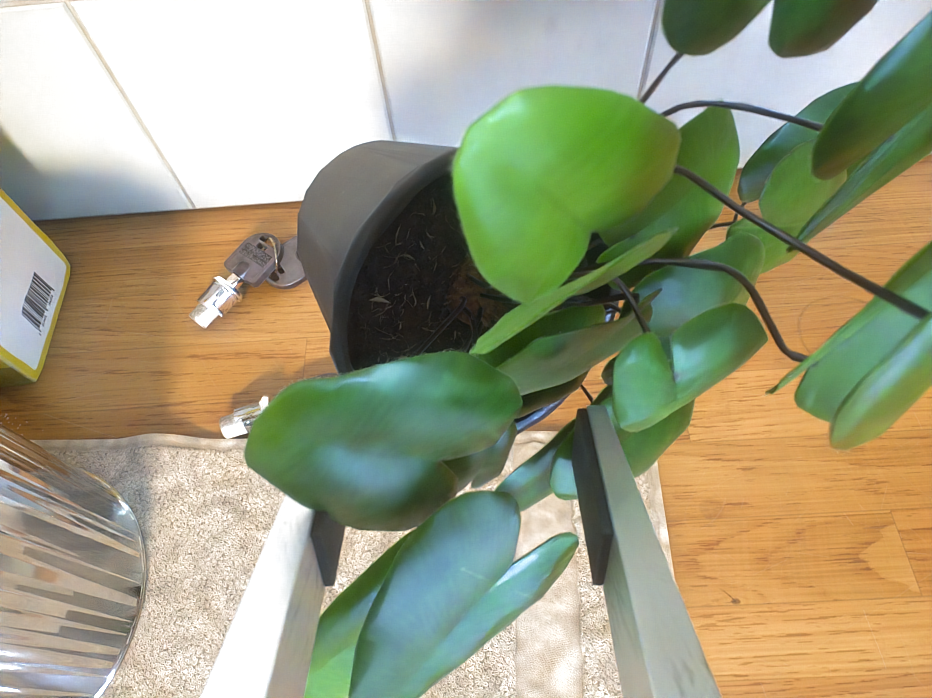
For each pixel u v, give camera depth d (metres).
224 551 0.329
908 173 0.427
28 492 0.253
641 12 0.335
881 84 0.085
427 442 0.112
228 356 0.392
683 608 0.093
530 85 0.372
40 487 0.263
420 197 0.153
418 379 0.103
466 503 0.121
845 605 0.300
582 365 0.133
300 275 0.412
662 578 0.098
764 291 0.389
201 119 0.385
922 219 0.407
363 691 0.123
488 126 0.059
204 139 0.398
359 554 0.323
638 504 0.110
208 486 0.347
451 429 0.113
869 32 0.350
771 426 0.346
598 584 0.115
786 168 0.142
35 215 0.451
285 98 0.374
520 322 0.108
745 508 0.325
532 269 0.079
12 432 0.279
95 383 0.389
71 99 0.370
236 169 0.420
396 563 0.118
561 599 0.306
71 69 0.353
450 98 0.378
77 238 0.450
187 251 0.437
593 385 0.365
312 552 0.109
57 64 0.350
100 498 0.313
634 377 0.108
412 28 0.339
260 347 0.394
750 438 0.344
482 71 0.363
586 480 0.121
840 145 0.091
